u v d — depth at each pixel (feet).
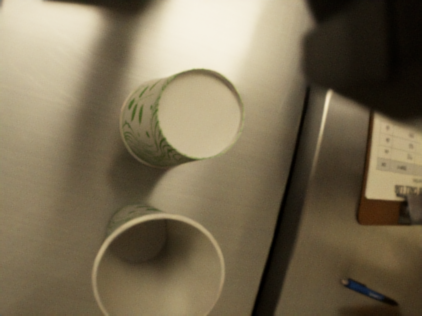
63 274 0.857
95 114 0.888
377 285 1.280
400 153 1.279
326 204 1.161
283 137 1.092
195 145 0.629
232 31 1.024
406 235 1.336
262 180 1.067
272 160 1.079
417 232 1.367
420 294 1.408
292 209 1.188
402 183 1.288
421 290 1.409
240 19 1.034
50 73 0.841
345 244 1.200
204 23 0.992
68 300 0.860
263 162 1.067
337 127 1.172
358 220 1.209
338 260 1.191
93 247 0.888
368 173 1.214
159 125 0.588
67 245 0.862
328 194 1.163
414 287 1.384
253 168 1.055
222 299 1.026
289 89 1.098
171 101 0.612
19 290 0.809
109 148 0.903
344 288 1.209
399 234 1.317
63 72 0.853
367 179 1.214
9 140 0.805
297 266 1.124
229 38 1.021
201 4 0.987
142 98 0.723
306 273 1.139
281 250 1.180
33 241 0.828
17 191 0.814
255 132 1.056
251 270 1.060
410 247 1.352
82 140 0.876
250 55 1.047
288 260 1.124
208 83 0.636
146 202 0.940
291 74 1.101
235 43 1.028
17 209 0.813
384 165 1.243
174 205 0.969
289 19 1.098
